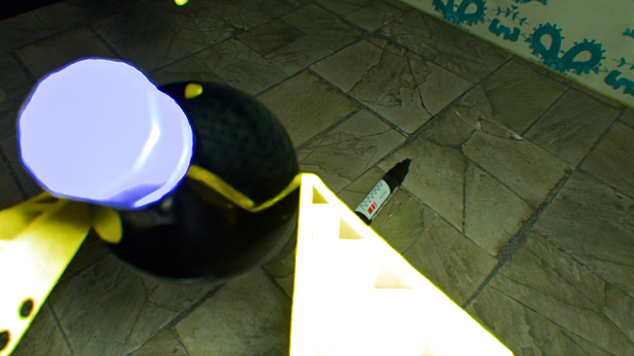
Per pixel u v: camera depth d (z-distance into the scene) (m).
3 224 0.091
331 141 0.563
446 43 0.735
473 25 0.745
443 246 0.454
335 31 0.758
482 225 0.473
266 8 0.813
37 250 0.087
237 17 0.788
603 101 0.629
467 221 0.477
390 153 0.549
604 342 0.386
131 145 0.057
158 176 0.062
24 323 0.083
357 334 0.074
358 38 0.742
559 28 0.634
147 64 0.680
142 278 0.424
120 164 0.056
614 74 0.611
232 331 0.389
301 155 0.544
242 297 0.411
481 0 0.706
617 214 0.486
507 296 0.416
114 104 0.058
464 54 0.711
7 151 0.543
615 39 0.584
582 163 0.541
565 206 0.493
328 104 0.616
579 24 0.609
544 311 0.405
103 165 0.056
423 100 0.625
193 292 0.414
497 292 0.418
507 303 0.411
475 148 0.557
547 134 0.578
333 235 0.099
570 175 0.526
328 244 0.083
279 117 0.595
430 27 0.772
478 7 0.718
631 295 0.418
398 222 0.474
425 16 0.799
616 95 0.625
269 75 0.663
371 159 0.541
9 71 0.662
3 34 0.737
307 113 0.602
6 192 0.497
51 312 0.399
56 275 0.093
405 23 0.780
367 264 0.084
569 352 0.380
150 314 0.399
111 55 0.696
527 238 0.462
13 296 0.080
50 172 0.056
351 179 0.517
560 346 0.383
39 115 0.058
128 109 0.058
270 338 0.385
